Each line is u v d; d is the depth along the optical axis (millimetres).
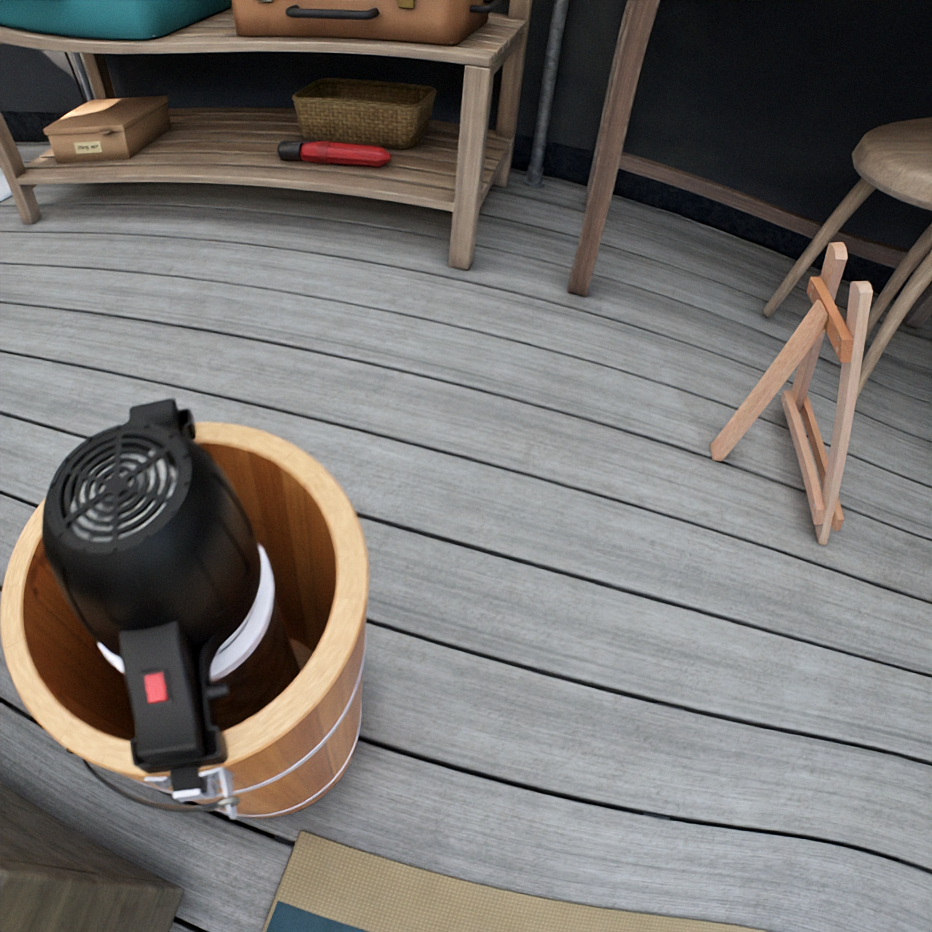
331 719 428
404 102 1232
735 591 810
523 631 777
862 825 614
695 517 877
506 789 669
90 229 1315
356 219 1292
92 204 1404
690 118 1154
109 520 307
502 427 958
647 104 1170
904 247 1187
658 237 1325
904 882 579
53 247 1280
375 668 747
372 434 954
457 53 807
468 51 817
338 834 637
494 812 654
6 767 643
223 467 492
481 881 610
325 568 502
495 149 1242
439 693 731
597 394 1007
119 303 1130
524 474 918
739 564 834
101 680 503
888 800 630
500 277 1178
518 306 1128
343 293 1135
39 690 355
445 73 1267
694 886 591
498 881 609
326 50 852
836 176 1123
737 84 1055
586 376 1030
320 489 446
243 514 381
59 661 424
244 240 1245
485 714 718
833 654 752
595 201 973
